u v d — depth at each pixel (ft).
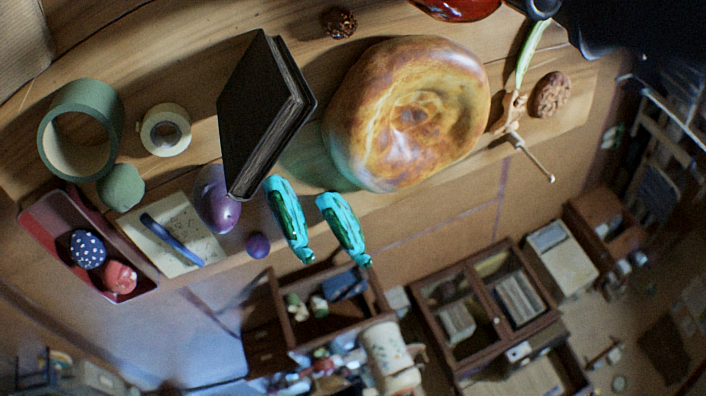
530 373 6.947
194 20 0.950
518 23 1.332
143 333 6.022
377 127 1.310
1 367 5.292
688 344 5.984
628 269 6.661
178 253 1.596
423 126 1.497
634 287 7.527
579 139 6.396
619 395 5.998
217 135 1.273
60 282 4.366
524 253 8.514
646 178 6.698
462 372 6.318
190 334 6.534
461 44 1.234
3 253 3.530
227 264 1.790
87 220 1.267
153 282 1.608
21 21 0.588
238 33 1.037
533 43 1.385
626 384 6.048
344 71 1.271
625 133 7.011
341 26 1.051
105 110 0.897
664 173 6.086
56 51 0.798
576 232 8.032
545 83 1.602
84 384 5.635
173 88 1.080
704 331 5.954
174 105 1.108
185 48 1.002
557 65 1.575
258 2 0.987
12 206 3.192
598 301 7.631
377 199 1.827
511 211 7.305
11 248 3.555
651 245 7.851
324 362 5.018
